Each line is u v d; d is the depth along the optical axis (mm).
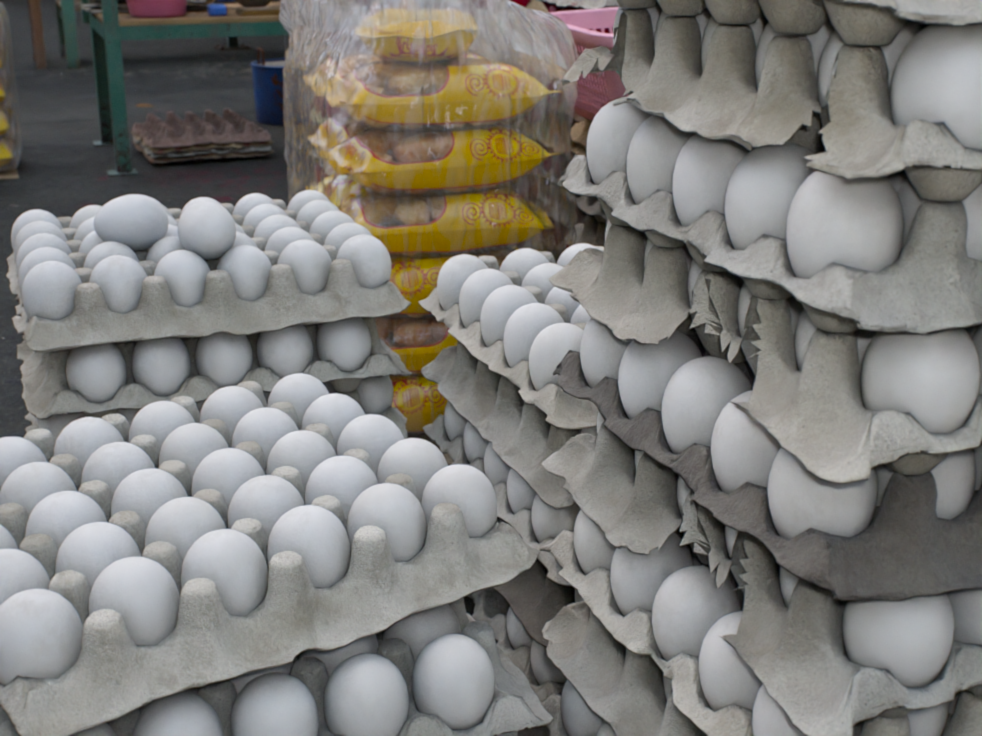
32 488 757
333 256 1102
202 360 1037
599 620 718
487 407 1005
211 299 1029
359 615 700
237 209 1236
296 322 1041
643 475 689
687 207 596
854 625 547
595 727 770
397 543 725
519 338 901
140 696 630
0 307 2088
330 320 1046
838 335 527
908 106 482
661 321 653
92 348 1004
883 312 492
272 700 663
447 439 1091
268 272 1055
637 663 721
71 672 627
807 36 554
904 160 463
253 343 1074
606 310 695
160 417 847
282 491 742
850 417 519
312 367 1063
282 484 746
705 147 588
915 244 500
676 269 655
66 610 634
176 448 810
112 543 688
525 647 973
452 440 1072
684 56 622
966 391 506
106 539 688
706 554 681
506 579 738
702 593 652
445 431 1092
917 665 537
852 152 491
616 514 709
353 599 703
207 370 1037
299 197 1252
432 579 728
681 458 624
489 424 976
